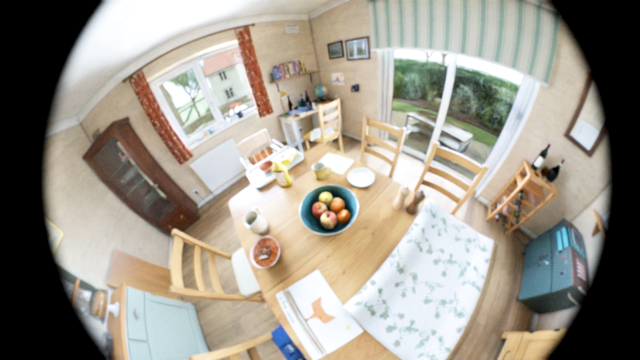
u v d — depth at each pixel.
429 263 0.414
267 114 1.972
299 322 0.345
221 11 0.644
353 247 0.543
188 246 1.326
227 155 1.860
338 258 0.518
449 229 0.485
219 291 0.503
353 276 0.456
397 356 0.206
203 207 1.861
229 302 0.868
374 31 1.090
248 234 0.645
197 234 1.473
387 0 0.718
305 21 1.505
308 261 0.528
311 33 1.699
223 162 1.863
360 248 0.534
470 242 0.408
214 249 0.705
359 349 0.253
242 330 0.683
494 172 0.945
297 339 0.297
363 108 2.045
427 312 0.287
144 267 0.599
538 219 0.487
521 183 0.567
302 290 0.437
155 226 1.149
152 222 1.056
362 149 1.254
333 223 0.570
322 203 0.641
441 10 0.485
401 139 0.883
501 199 0.900
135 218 0.821
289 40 1.586
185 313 0.574
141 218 0.932
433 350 0.174
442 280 0.350
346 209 0.662
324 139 1.851
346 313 0.357
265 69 1.654
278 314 0.368
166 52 0.609
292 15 1.312
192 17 0.482
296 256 0.545
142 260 0.623
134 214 0.826
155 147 1.058
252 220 0.648
